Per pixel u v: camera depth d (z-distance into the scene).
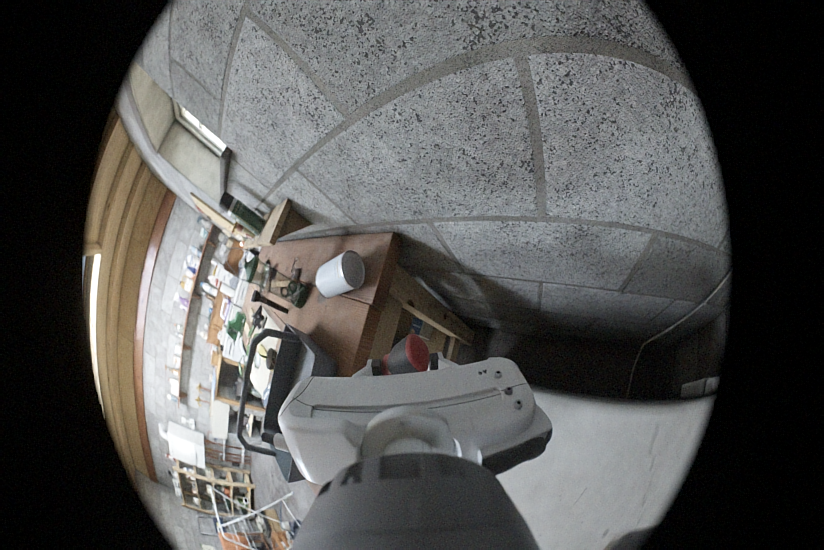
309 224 0.647
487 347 1.083
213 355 1.698
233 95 0.206
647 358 0.465
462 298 0.803
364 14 0.116
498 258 0.431
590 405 0.183
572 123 0.134
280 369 0.509
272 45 0.139
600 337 0.589
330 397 0.141
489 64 0.132
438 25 0.115
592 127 0.121
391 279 0.499
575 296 0.419
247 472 2.115
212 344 1.855
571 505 0.130
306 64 0.171
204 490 1.215
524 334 0.983
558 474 0.169
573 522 0.111
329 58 0.163
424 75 0.166
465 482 0.051
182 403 1.399
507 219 0.314
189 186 0.809
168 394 1.161
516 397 0.117
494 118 0.179
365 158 0.308
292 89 0.205
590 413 0.177
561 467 0.171
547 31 0.078
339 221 0.567
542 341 0.910
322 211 0.544
